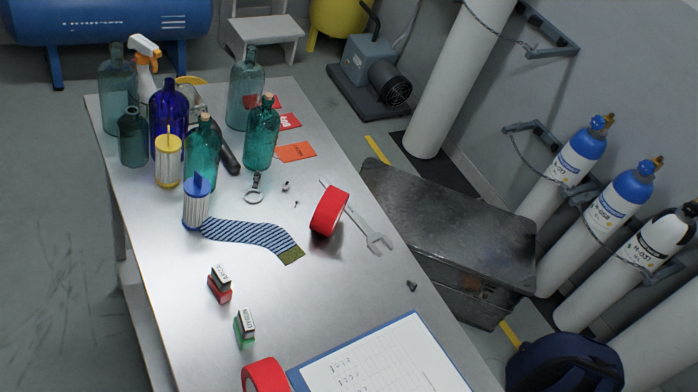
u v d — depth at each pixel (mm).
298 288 1127
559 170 2206
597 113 2205
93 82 2703
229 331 1021
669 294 2095
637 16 1991
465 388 1062
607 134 2084
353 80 3155
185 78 2816
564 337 1876
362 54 3020
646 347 1945
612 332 2343
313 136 1475
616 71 2101
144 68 1251
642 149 2073
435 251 2049
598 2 2109
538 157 2506
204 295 1059
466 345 1139
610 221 2070
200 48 3136
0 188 2145
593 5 2129
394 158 2913
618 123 2135
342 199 1182
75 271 1986
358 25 3212
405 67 3230
